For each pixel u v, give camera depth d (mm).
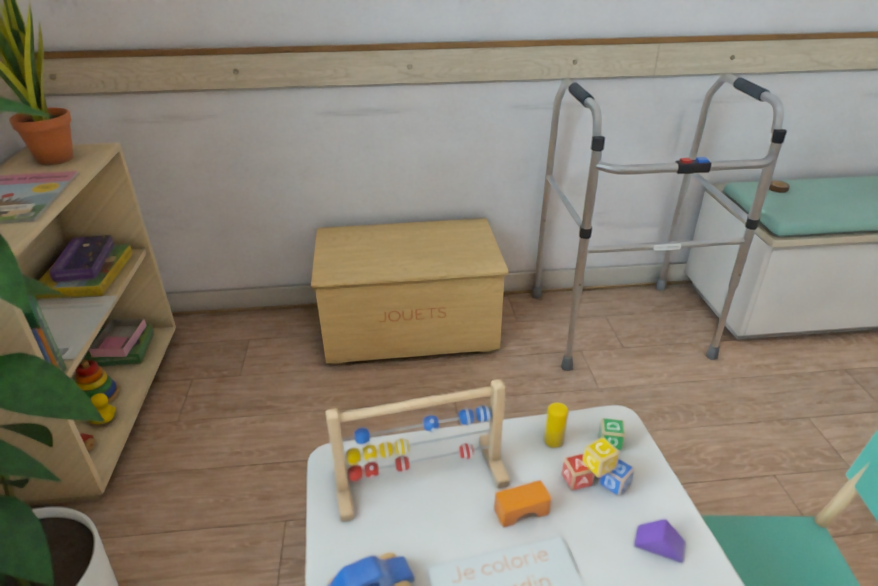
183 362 2030
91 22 1724
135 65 1782
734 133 2124
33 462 949
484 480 1030
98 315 1626
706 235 2225
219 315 2257
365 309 1893
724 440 1733
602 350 2077
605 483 1009
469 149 2050
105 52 1750
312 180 2050
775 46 1957
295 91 1887
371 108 1940
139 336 1996
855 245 1906
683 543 921
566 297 2352
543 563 897
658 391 1905
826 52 1986
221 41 1787
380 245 2003
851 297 2022
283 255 2191
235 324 2209
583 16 1859
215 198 2047
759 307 2002
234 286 2239
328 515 973
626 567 896
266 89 1874
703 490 1587
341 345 1957
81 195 1831
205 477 1627
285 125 1940
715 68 1975
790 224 1841
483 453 1080
